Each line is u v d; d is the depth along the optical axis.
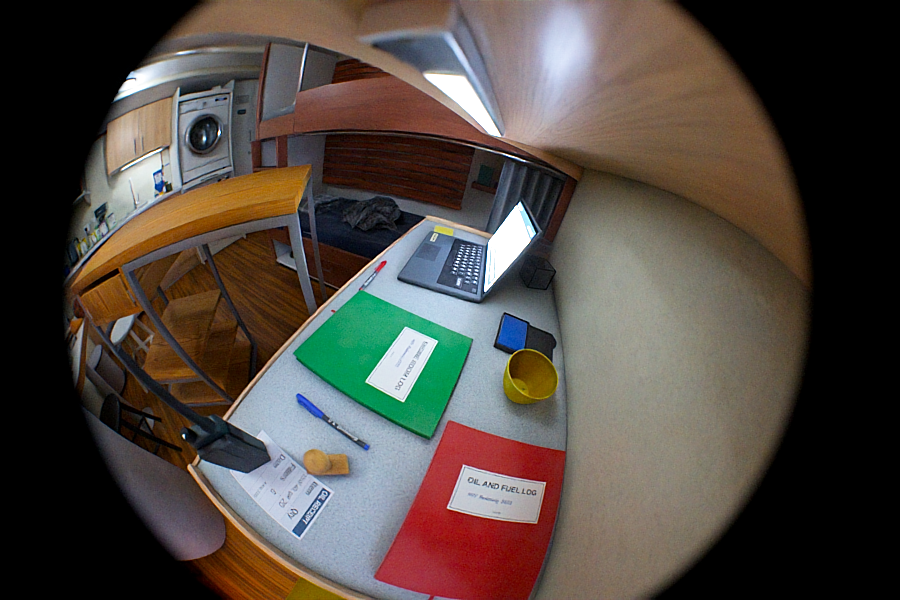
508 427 0.308
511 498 0.197
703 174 0.060
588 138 0.196
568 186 0.673
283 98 0.889
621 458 0.153
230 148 1.184
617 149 0.170
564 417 0.326
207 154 0.970
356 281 0.529
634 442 0.149
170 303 0.519
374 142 1.504
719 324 0.086
